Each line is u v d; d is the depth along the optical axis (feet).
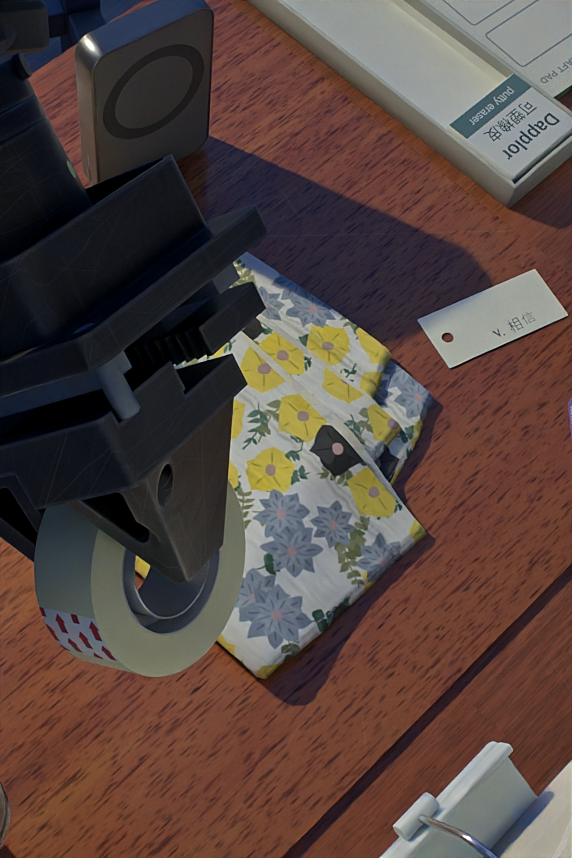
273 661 2.020
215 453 1.107
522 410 2.285
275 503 2.110
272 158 2.484
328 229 2.422
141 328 0.981
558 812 1.816
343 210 2.443
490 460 2.239
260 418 2.175
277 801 1.970
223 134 2.501
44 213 1.046
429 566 2.148
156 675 1.176
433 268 2.400
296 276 2.374
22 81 1.065
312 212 2.437
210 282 1.097
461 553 2.162
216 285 1.096
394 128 2.546
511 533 2.183
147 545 1.100
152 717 2.012
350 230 2.425
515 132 2.480
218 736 2.006
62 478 1.014
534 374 2.318
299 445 2.158
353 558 2.119
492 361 2.323
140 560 2.074
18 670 2.030
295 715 2.028
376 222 2.436
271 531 2.089
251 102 2.539
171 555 1.106
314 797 1.976
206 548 1.149
